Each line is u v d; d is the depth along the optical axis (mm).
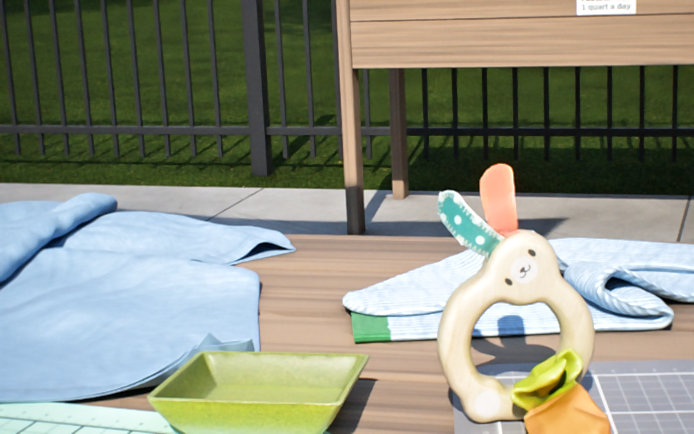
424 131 4830
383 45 3849
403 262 879
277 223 4227
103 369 683
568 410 548
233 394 625
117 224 956
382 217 4246
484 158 4793
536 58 3728
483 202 576
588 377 640
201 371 634
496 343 705
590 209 4228
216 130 5070
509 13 3720
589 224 4027
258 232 970
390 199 4514
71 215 936
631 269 816
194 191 4800
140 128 5162
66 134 5273
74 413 621
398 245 926
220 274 826
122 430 597
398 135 4456
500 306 754
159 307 789
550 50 3711
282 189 4766
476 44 3768
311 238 958
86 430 599
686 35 3596
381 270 867
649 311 709
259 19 4915
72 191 4898
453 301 573
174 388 595
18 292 831
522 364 662
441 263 852
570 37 3687
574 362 578
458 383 577
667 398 608
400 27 3821
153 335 738
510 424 585
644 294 725
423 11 3790
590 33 3668
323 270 877
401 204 4427
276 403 558
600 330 714
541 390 566
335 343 717
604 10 3642
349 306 758
